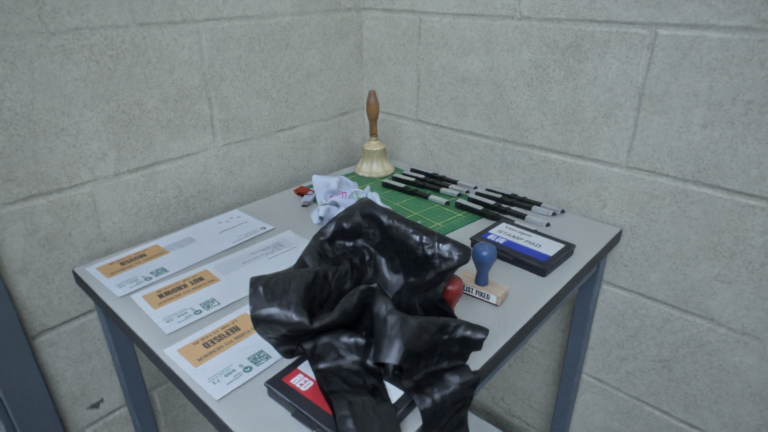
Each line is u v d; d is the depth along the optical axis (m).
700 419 0.805
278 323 0.461
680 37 0.651
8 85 0.612
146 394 0.778
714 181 0.679
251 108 0.877
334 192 0.791
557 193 0.844
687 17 0.639
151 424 0.802
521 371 1.033
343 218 0.568
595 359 0.902
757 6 0.589
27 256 0.682
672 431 0.845
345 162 1.094
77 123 0.680
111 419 0.850
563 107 0.788
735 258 0.693
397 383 0.462
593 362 0.907
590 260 0.691
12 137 0.630
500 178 0.911
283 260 0.690
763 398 0.729
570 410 0.923
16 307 0.690
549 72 0.784
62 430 0.779
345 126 1.062
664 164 0.715
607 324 0.862
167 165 0.793
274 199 0.879
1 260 0.661
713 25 0.623
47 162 0.667
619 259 0.808
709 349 0.758
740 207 0.668
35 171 0.660
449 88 0.922
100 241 0.750
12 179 0.643
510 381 1.064
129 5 0.686
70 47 0.649
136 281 0.645
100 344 0.797
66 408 0.786
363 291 0.497
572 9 0.730
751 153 0.640
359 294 0.494
